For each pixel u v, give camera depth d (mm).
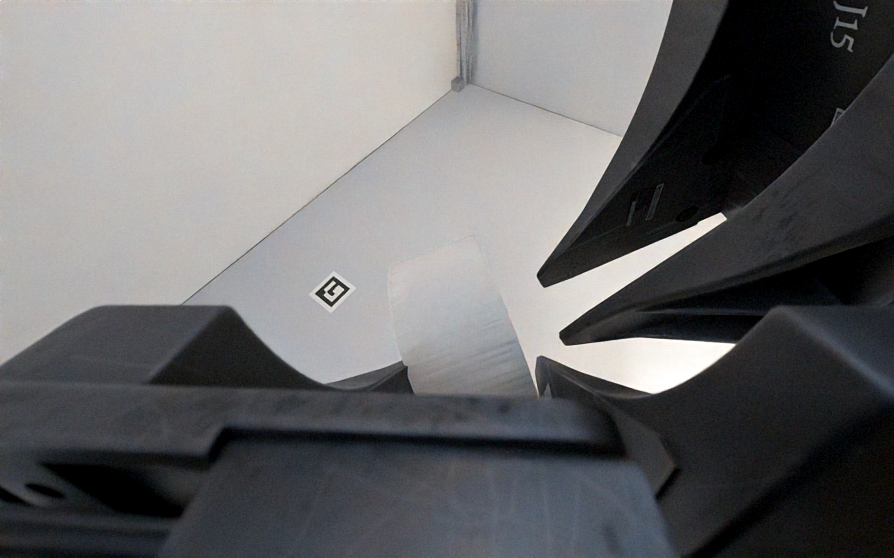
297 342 523
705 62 80
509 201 665
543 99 811
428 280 124
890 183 51
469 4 746
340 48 573
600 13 617
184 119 442
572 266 143
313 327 536
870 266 73
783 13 74
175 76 412
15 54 309
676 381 464
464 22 764
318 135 626
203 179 499
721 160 109
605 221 122
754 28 76
